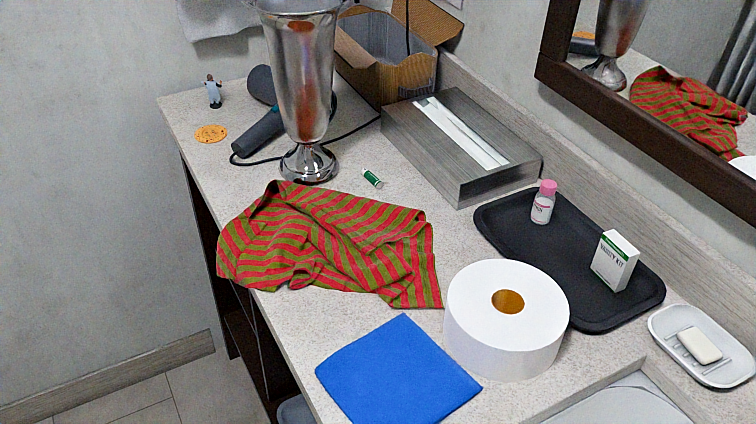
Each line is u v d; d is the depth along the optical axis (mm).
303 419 1424
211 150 1101
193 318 1693
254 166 1067
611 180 906
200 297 1658
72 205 1313
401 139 1084
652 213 854
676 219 845
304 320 814
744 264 771
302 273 860
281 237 898
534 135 1031
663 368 766
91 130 1234
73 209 1319
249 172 1054
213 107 1203
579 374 757
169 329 1674
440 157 1001
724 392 741
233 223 938
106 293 1497
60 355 1545
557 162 999
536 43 987
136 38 1168
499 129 1066
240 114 1192
